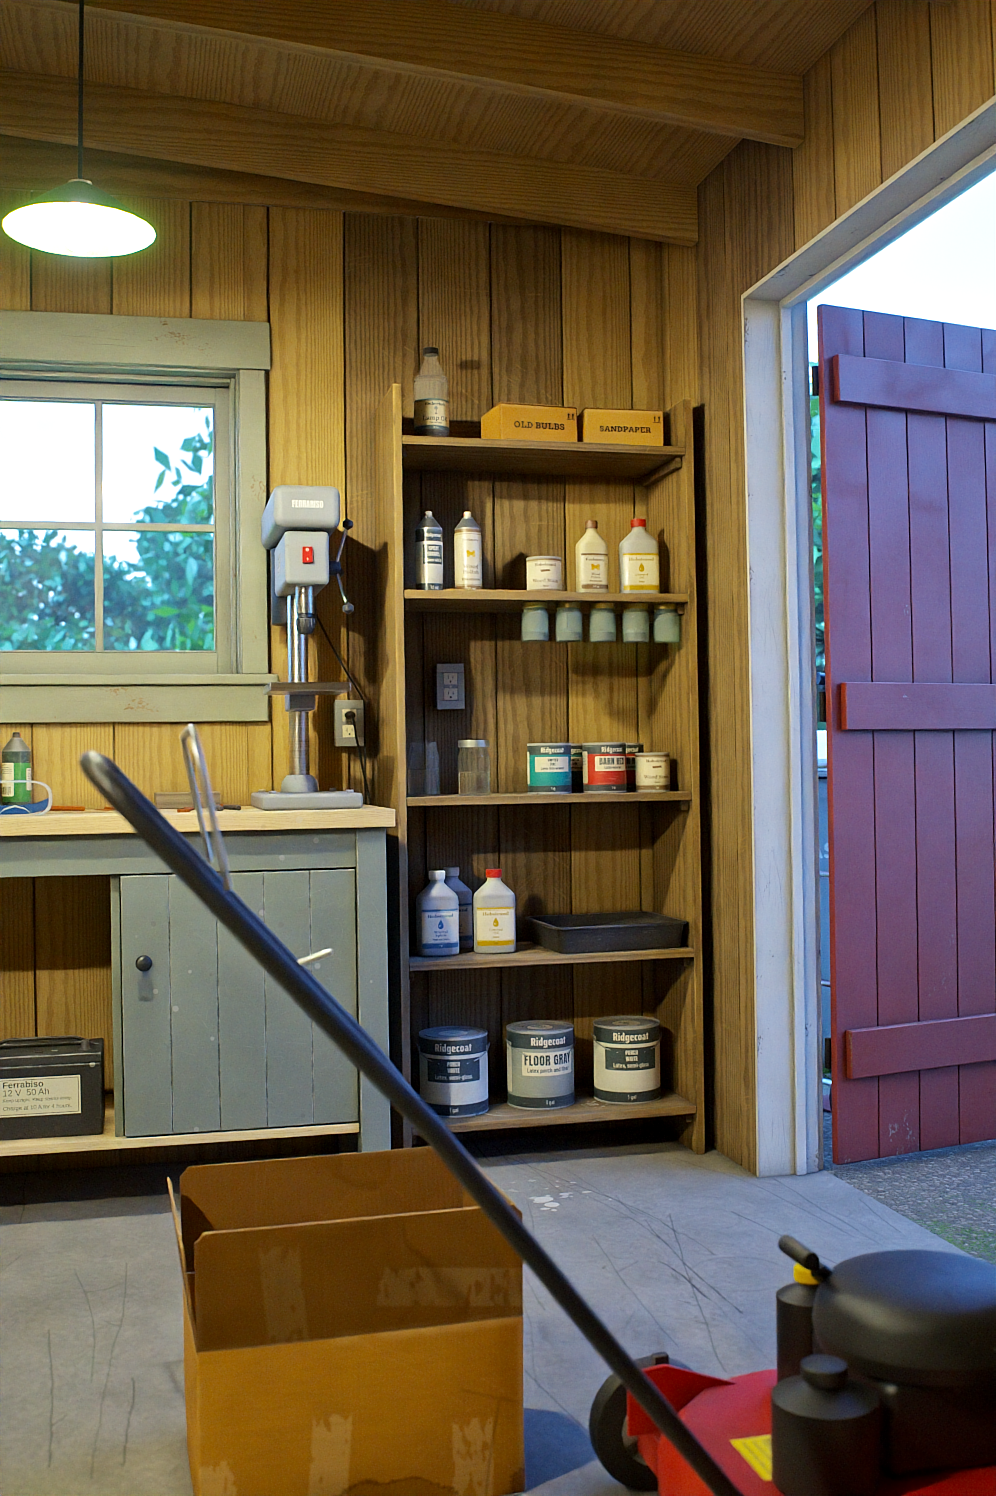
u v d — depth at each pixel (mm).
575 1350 2331
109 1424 2074
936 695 3425
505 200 3476
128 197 3518
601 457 3548
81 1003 3455
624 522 3809
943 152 2516
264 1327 1781
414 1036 3647
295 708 3348
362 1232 1813
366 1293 1816
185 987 3053
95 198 2374
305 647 3428
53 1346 2363
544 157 3496
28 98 3212
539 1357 2305
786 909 3322
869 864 3362
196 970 3059
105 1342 2380
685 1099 3568
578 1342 2364
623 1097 3526
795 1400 1537
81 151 2464
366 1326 1816
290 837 3112
